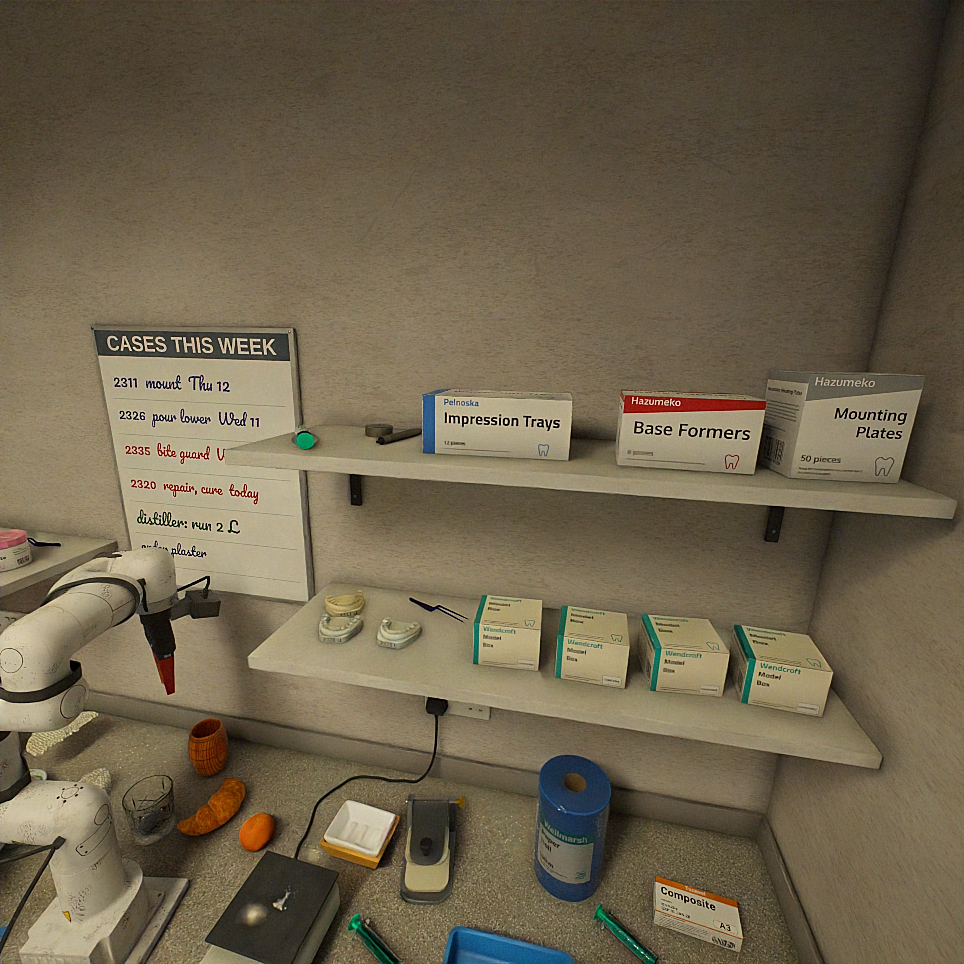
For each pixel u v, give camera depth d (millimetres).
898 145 683
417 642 842
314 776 1119
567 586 950
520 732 1058
